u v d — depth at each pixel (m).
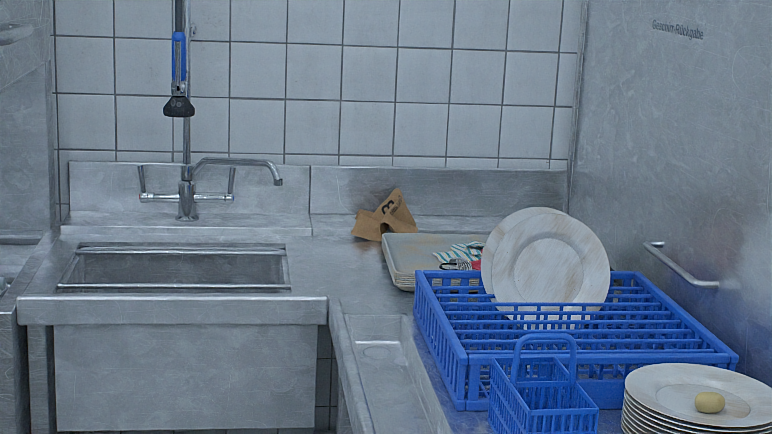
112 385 2.353
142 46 2.882
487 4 2.972
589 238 2.211
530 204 3.109
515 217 2.241
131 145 2.944
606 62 2.682
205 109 2.945
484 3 2.970
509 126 3.066
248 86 2.944
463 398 1.842
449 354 1.927
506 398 1.700
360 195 3.038
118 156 2.947
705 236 2.101
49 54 2.700
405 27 2.958
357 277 2.552
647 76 2.410
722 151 2.031
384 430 1.905
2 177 2.792
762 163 1.875
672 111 2.268
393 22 2.950
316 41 2.937
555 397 1.799
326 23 2.928
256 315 2.323
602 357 1.851
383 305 2.364
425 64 2.991
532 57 3.025
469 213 3.093
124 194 2.952
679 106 2.233
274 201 3.011
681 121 2.222
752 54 1.917
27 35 2.209
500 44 3.004
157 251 2.694
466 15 2.972
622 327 2.084
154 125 2.938
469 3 2.964
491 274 2.178
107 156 2.943
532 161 3.101
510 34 3.001
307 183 3.010
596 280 2.211
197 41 2.898
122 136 2.935
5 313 2.222
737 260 1.965
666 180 2.296
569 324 2.125
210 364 2.370
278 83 2.953
